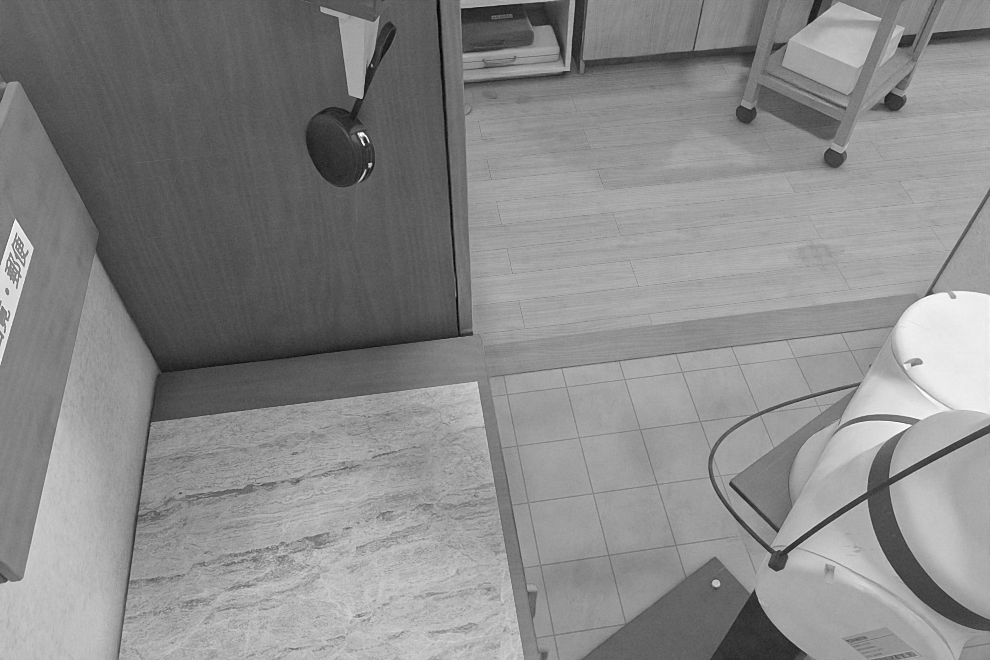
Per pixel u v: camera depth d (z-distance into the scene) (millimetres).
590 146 2832
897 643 625
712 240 2541
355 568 866
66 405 768
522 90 3040
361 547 880
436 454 953
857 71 2583
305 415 987
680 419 2127
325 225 899
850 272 2455
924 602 582
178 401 1001
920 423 611
